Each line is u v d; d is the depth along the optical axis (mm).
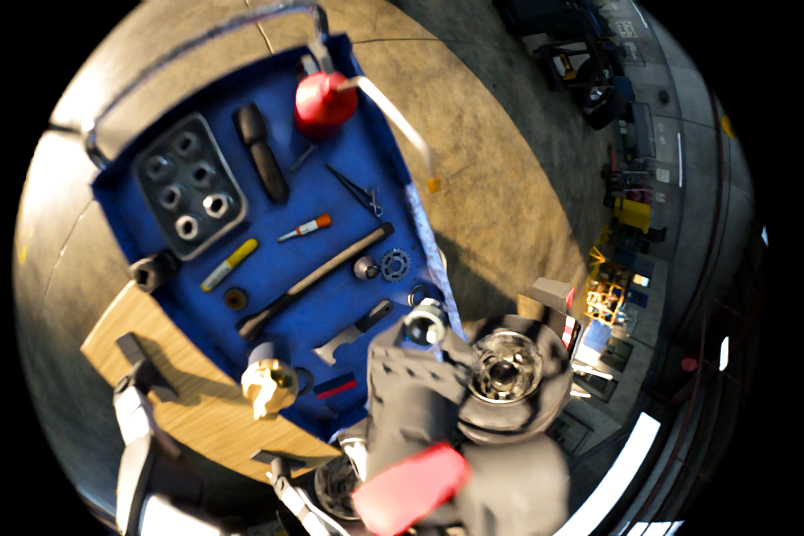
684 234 3897
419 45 916
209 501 1243
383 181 371
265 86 220
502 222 1778
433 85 1081
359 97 285
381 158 354
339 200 348
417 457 104
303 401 444
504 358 1632
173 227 224
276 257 330
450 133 1265
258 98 225
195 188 226
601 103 1697
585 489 4289
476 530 56
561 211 2336
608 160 3329
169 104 478
